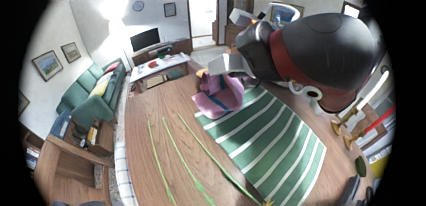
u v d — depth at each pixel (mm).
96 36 1037
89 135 635
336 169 104
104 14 832
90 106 689
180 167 203
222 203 143
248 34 107
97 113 800
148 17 1552
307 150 189
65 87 523
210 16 3901
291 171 163
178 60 1312
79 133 702
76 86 684
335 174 96
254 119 284
